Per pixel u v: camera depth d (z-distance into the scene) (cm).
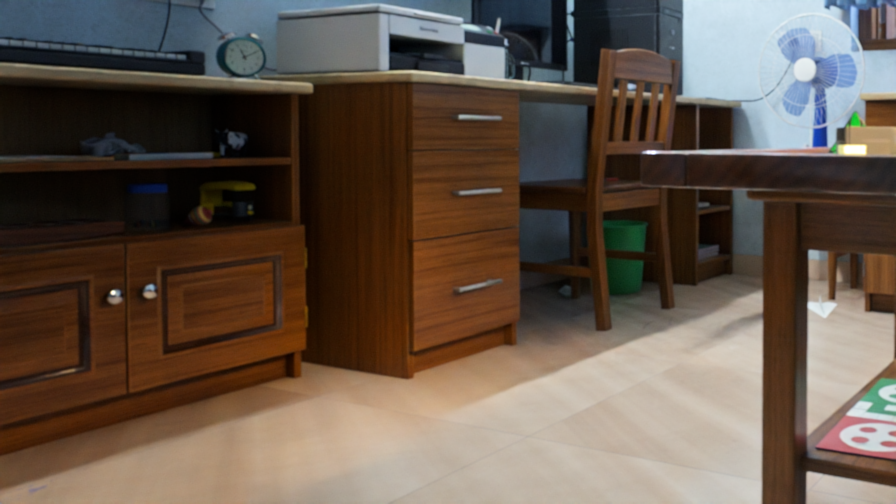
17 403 150.9
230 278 185.9
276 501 134.9
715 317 274.6
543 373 208.5
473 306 218.7
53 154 182.0
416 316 201.6
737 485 142.3
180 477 144.0
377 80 201.7
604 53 250.6
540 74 331.0
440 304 208.4
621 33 319.5
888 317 276.5
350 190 208.4
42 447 157.2
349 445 159.4
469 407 182.1
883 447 105.8
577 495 137.9
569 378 204.4
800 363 102.4
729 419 175.5
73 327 159.0
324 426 169.6
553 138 339.1
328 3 244.6
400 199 201.6
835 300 304.7
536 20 290.4
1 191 173.8
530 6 287.6
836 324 265.6
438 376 205.3
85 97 187.3
